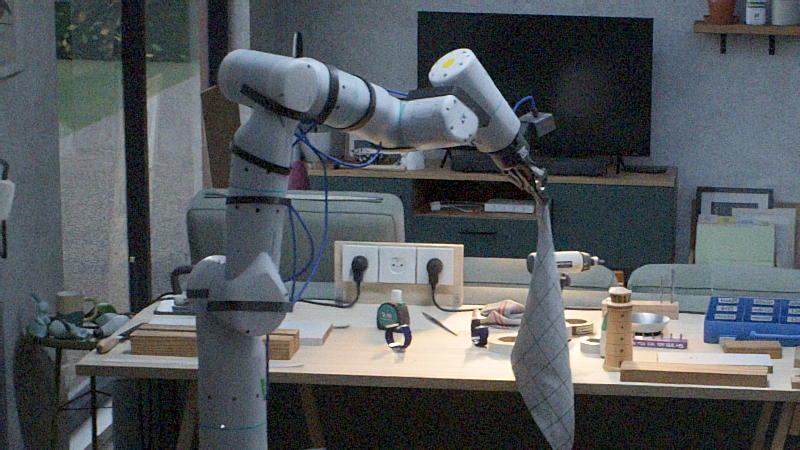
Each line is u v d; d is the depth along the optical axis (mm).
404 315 5045
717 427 5440
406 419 5487
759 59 9366
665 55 9388
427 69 9270
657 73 9408
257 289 4084
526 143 4498
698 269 5521
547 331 4589
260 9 9060
